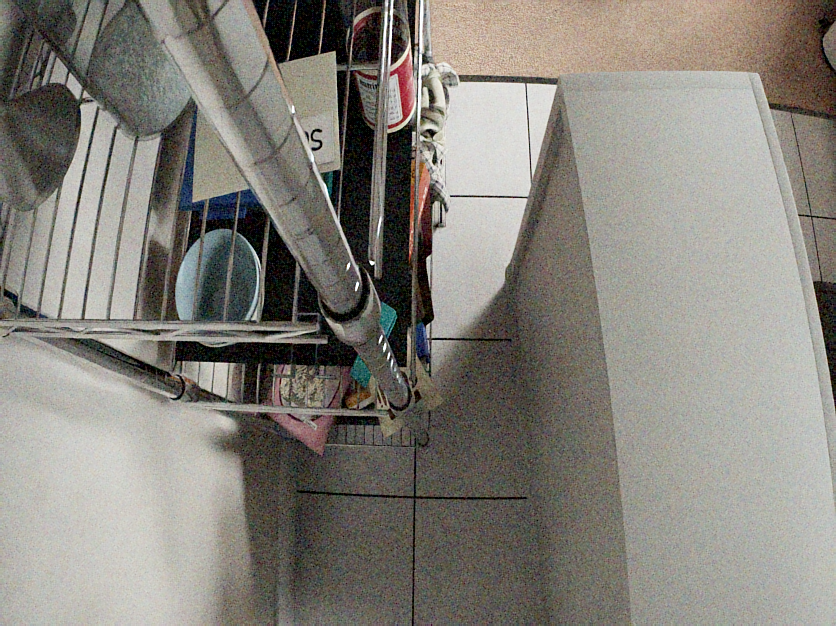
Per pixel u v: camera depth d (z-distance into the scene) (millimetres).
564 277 835
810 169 1458
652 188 642
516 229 1449
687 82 675
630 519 561
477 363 1377
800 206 1433
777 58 1551
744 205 633
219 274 660
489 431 1340
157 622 643
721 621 529
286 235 197
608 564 676
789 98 1516
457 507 1304
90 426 524
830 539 537
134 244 619
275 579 1163
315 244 208
